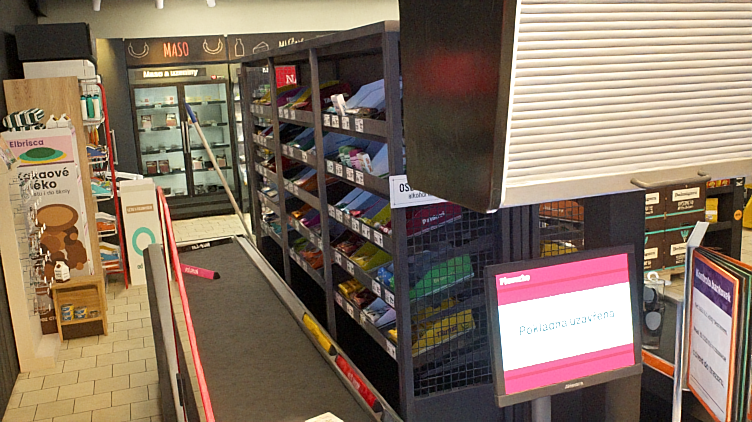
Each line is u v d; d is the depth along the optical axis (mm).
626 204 1531
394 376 3073
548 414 1542
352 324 3564
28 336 4445
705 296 1413
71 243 5065
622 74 1041
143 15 9336
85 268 5127
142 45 8711
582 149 1068
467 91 1052
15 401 4053
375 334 2247
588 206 1591
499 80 963
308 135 3164
